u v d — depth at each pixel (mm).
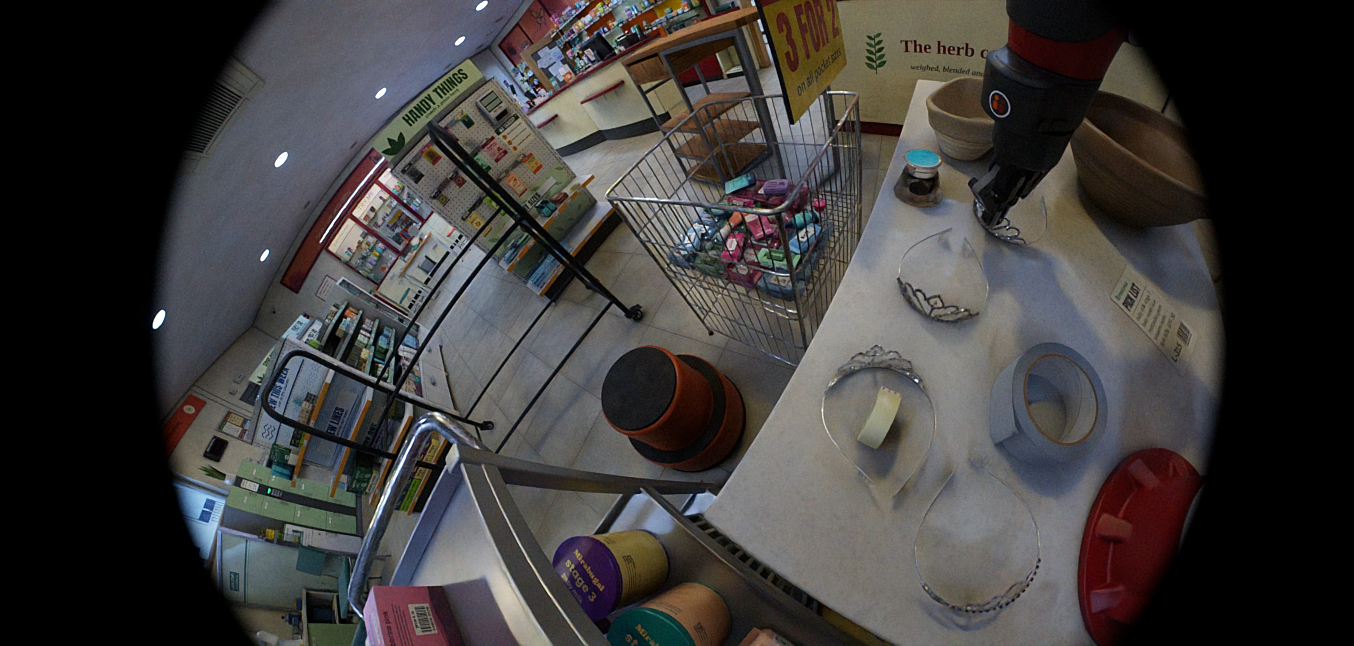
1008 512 148
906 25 823
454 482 244
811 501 239
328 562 1099
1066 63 60
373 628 104
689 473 1037
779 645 267
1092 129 127
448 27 2278
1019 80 92
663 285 1594
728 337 1262
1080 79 61
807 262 684
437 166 1271
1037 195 246
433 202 1340
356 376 952
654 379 795
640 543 401
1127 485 81
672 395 749
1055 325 187
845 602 178
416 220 4632
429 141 1166
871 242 343
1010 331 214
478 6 2312
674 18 2676
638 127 3059
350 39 989
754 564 612
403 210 4341
